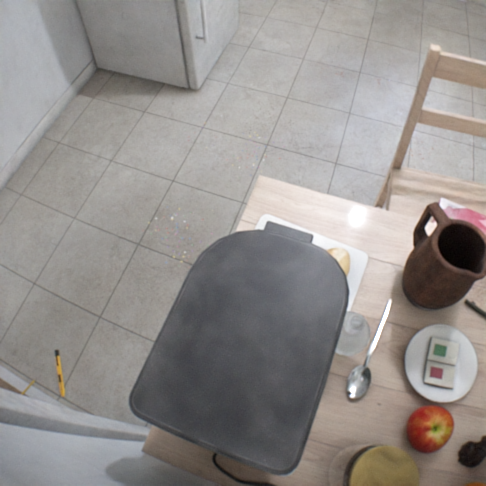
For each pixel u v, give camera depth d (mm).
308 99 2150
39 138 1985
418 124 2034
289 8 2699
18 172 1864
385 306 736
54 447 376
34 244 1623
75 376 1288
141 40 2008
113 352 1353
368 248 815
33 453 308
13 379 1257
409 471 425
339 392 639
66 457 359
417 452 562
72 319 1425
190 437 338
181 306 424
